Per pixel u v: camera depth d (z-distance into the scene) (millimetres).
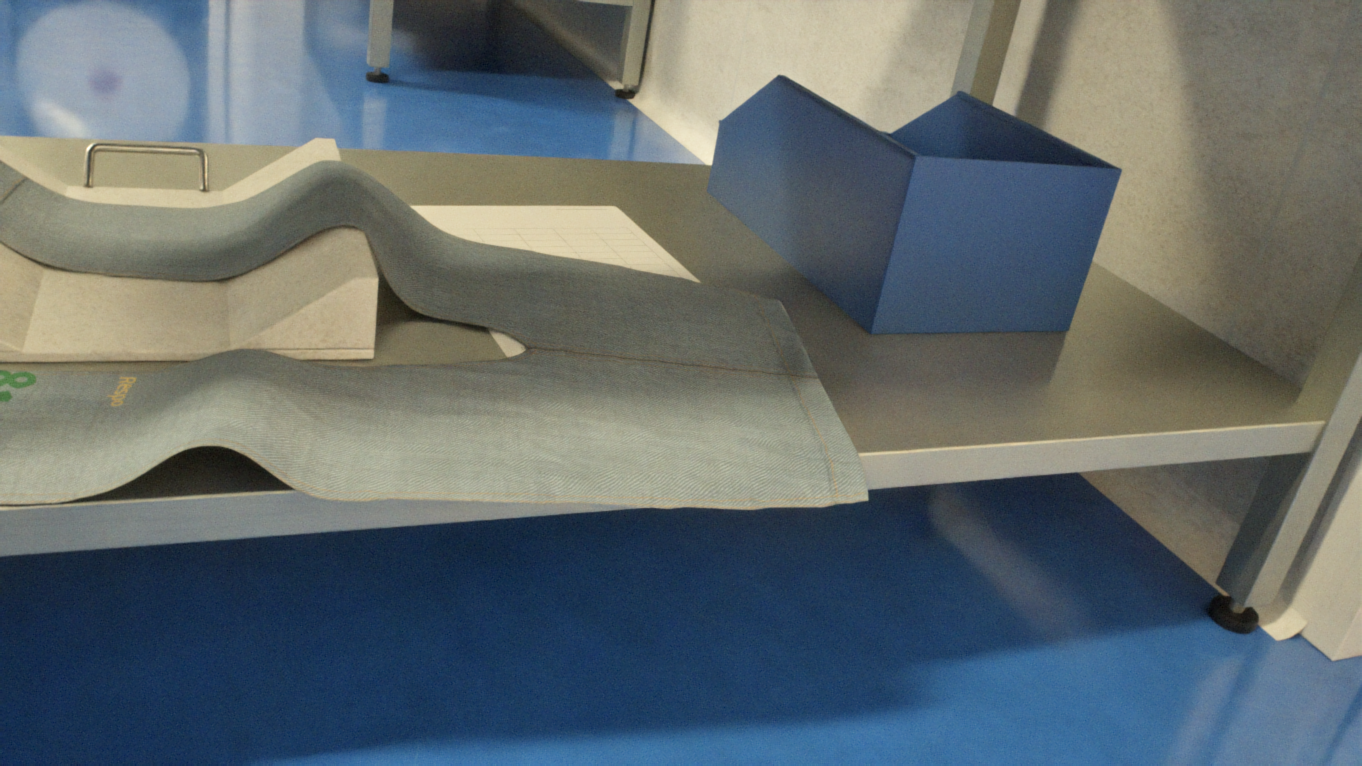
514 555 978
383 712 794
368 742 767
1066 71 1326
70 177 972
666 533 1045
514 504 684
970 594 1038
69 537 590
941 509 1163
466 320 841
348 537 962
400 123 2039
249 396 654
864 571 1043
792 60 1897
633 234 1071
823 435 777
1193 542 1169
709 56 2177
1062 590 1068
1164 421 897
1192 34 1159
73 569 867
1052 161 1045
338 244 793
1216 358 1041
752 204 1133
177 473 621
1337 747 925
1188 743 902
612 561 994
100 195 927
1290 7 1054
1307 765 899
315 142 976
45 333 714
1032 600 1045
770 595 988
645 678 870
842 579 1026
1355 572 1010
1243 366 1034
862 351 920
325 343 755
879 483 788
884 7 1653
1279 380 1019
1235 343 1126
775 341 902
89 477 596
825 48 1802
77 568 869
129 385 687
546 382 779
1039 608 1036
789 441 761
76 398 664
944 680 924
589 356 824
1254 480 1110
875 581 1032
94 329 729
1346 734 942
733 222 1150
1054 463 846
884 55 1658
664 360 839
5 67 1970
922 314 964
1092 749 878
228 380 666
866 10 1695
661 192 1198
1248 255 1109
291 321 740
